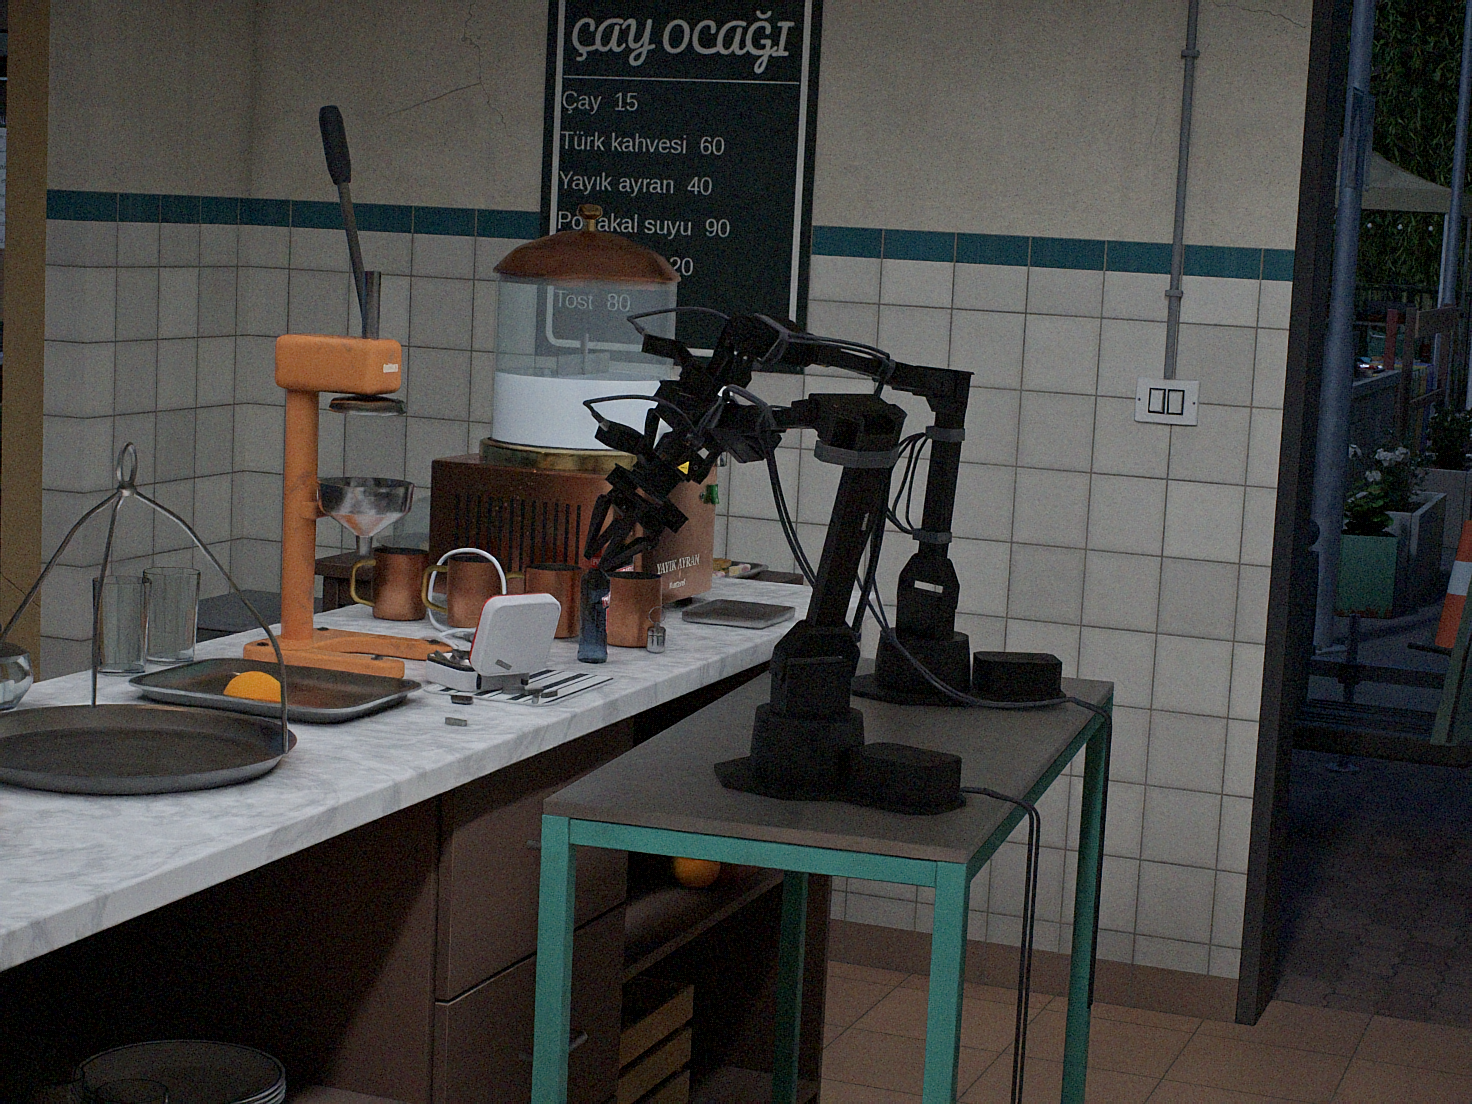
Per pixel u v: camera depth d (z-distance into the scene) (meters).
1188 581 4.933
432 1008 2.873
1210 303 4.861
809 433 5.183
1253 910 4.955
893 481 5.129
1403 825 6.779
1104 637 5.006
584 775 3.159
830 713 2.942
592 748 3.174
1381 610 10.527
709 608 3.850
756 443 3.049
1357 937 5.657
